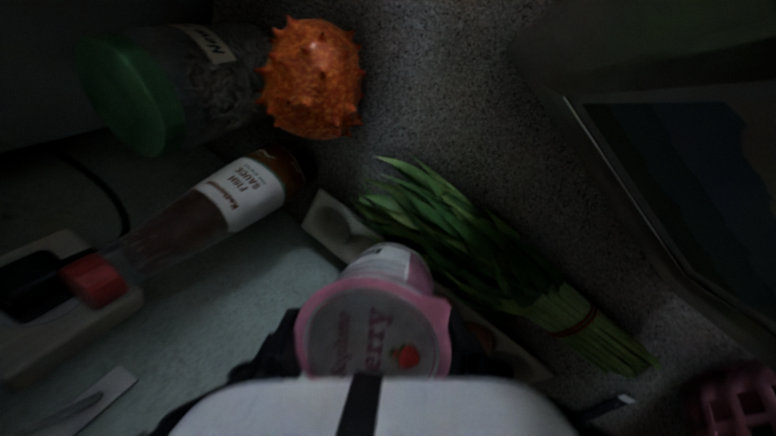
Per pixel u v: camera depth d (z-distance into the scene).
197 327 0.293
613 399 0.327
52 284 0.219
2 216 0.280
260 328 0.317
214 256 0.341
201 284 0.317
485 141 0.255
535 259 0.253
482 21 0.214
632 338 0.260
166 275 0.308
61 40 0.248
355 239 0.361
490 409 0.079
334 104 0.227
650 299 0.261
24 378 0.215
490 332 0.333
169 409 0.251
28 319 0.216
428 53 0.240
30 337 0.217
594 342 0.265
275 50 0.219
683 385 0.289
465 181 0.281
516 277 0.257
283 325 0.139
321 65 0.211
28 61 0.241
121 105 0.225
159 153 0.236
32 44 0.237
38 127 0.275
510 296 0.270
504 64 0.222
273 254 0.374
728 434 0.288
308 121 0.231
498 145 0.252
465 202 0.264
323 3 0.255
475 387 0.087
